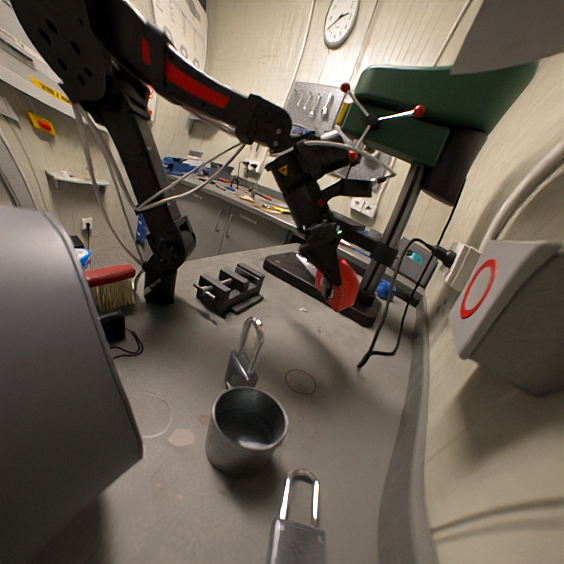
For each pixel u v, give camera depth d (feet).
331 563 0.557
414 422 0.959
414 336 2.144
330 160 1.042
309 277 2.260
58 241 0.266
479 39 0.927
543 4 0.843
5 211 0.272
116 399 0.271
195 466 0.673
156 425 0.746
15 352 0.197
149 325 1.176
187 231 1.298
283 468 0.780
